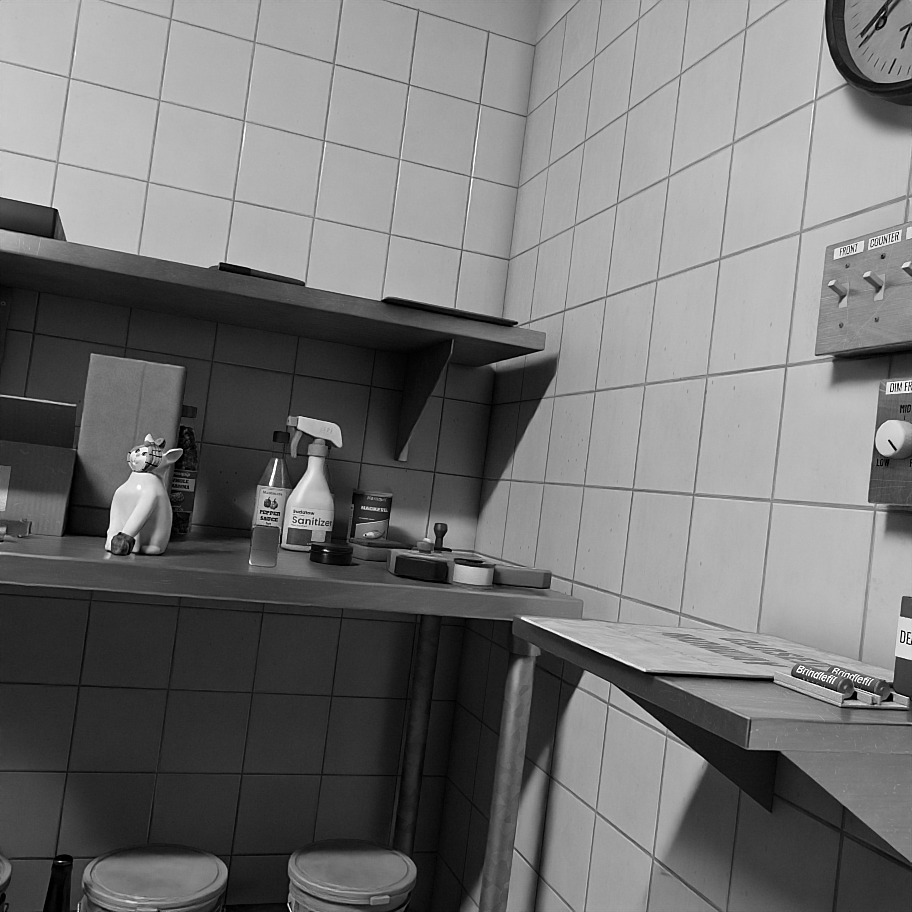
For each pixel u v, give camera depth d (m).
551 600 1.290
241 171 1.710
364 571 1.329
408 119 1.818
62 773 1.610
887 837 0.632
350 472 1.781
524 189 1.860
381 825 1.805
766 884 0.944
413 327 1.485
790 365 1.013
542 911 1.392
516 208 1.889
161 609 1.665
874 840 0.822
